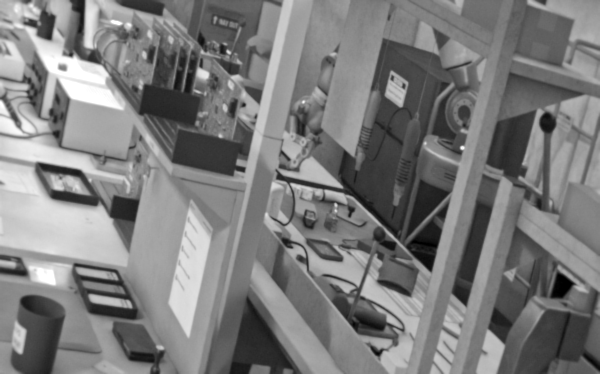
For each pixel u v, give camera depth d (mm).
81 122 3577
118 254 2945
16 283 2525
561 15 2342
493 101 2195
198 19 3468
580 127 6209
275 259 2945
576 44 5747
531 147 6575
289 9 2781
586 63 6233
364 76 2712
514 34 2174
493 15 2370
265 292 3046
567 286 5657
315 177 4274
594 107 6131
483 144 2212
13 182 3163
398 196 3292
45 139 3608
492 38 2203
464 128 3602
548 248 2025
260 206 2881
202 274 2336
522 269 6512
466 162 2230
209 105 2362
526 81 2235
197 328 2326
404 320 3205
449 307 3432
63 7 4966
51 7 5167
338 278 3328
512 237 2143
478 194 3505
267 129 2833
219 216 2227
